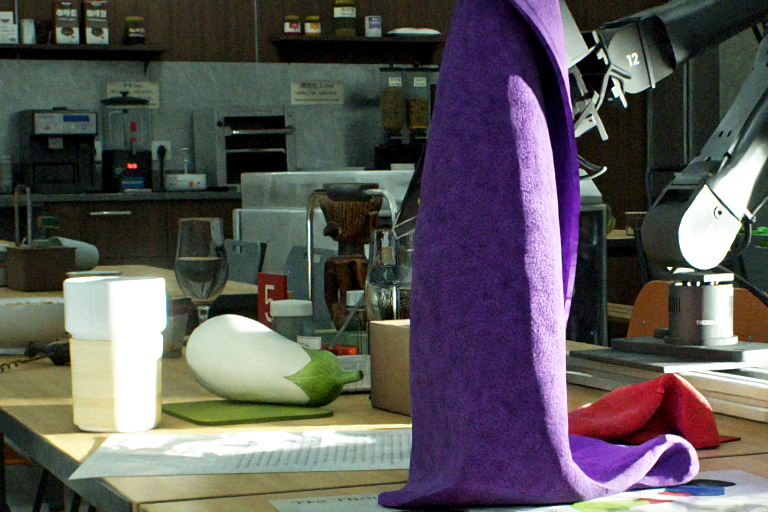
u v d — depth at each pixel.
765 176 9.345
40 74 8.673
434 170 1.240
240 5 9.030
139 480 1.331
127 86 8.835
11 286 3.682
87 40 8.627
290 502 1.232
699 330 1.800
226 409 1.700
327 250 3.829
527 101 1.238
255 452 1.456
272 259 4.789
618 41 1.722
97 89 8.782
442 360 1.219
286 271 4.067
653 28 1.744
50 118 8.245
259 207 4.847
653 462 1.259
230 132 8.474
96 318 1.565
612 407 1.468
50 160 8.363
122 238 8.278
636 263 9.990
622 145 9.902
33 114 8.218
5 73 8.610
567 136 1.286
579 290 4.910
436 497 1.191
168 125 8.928
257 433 1.564
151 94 8.882
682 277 1.814
